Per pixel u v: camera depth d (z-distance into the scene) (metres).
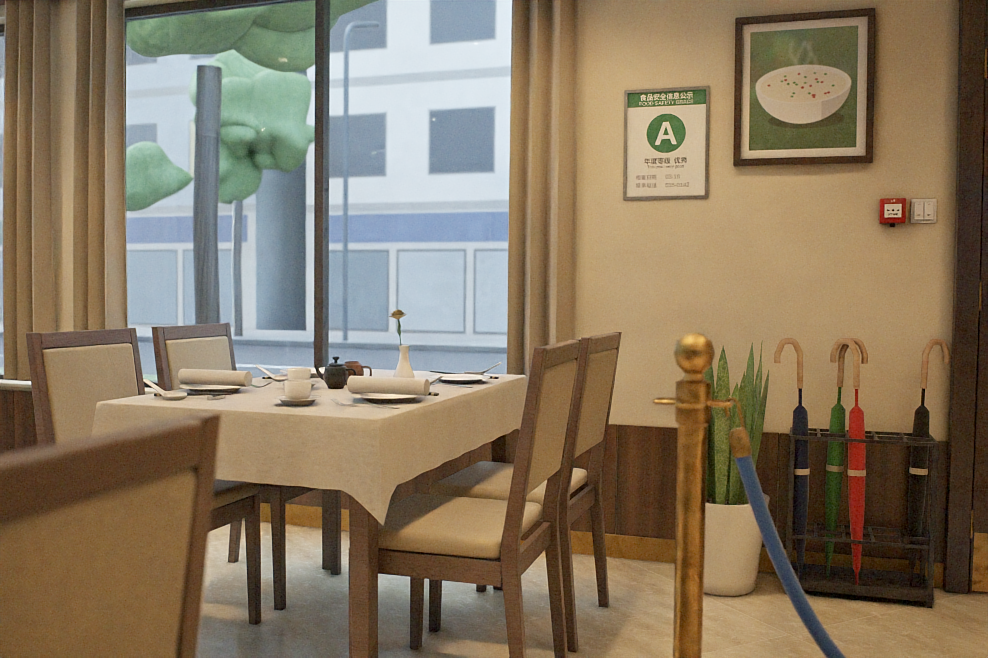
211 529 2.636
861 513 3.147
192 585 0.949
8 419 4.587
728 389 3.142
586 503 2.940
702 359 1.562
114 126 4.244
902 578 3.268
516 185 3.637
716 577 3.159
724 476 3.169
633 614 2.986
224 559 3.545
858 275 3.318
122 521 0.821
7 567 0.695
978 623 2.900
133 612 0.858
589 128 3.608
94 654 0.812
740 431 1.563
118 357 2.885
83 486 0.768
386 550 2.255
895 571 3.276
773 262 3.410
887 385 3.301
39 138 4.378
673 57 3.494
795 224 3.380
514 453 3.748
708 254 3.483
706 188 3.468
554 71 3.571
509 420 3.048
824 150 3.326
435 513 2.431
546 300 3.660
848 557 3.354
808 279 3.373
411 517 2.385
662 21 3.502
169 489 0.883
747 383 3.271
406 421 2.267
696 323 3.508
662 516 3.567
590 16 3.588
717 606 3.066
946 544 3.208
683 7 3.475
